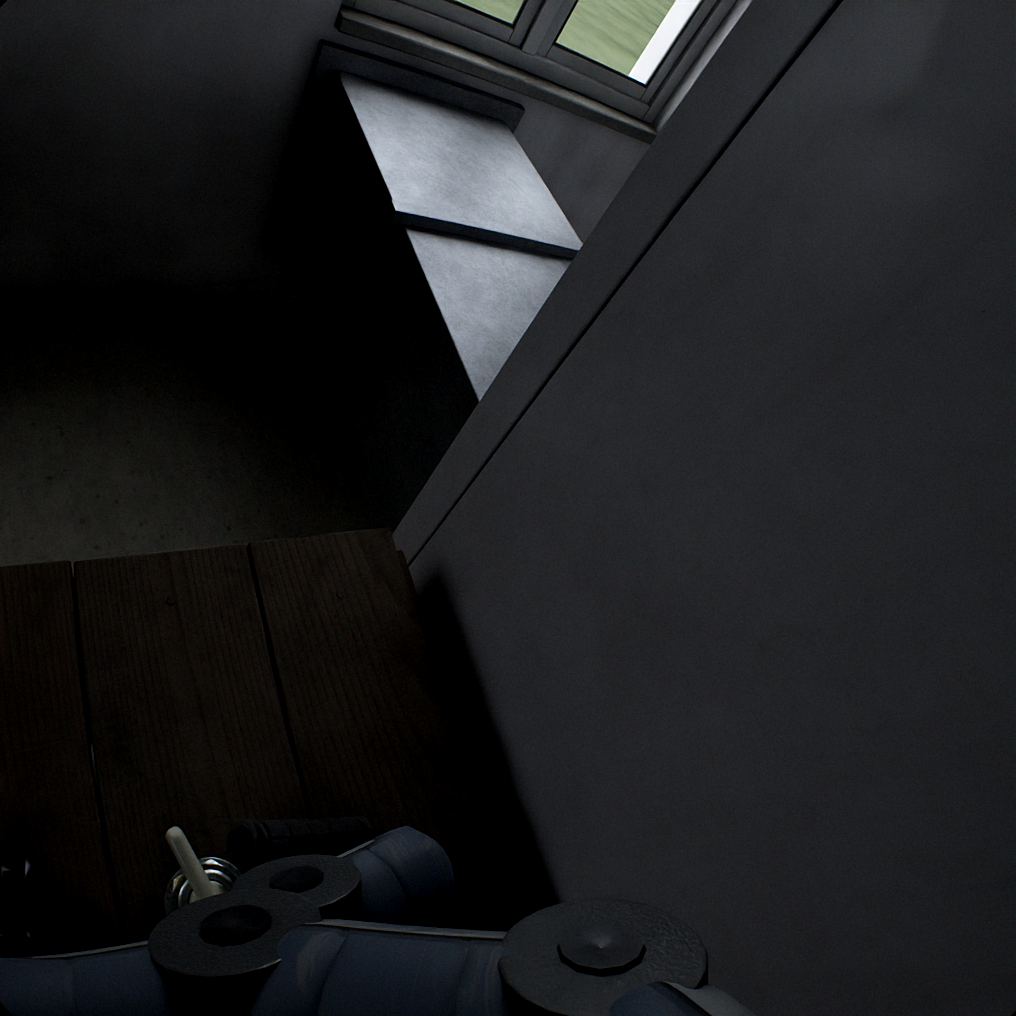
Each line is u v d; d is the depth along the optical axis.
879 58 0.288
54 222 1.204
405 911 0.087
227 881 0.404
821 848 0.353
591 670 0.517
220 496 1.313
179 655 0.509
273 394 1.528
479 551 0.649
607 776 0.509
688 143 0.396
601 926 0.050
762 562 0.378
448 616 0.715
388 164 1.032
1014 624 0.266
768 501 0.372
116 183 1.195
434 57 1.207
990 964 0.267
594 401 0.489
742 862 0.402
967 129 0.260
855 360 0.321
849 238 0.316
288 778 0.499
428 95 1.273
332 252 1.207
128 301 1.457
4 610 0.456
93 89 1.016
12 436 1.150
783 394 0.358
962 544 0.284
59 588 0.487
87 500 1.165
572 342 0.508
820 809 0.353
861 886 0.332
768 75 0.343
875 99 0.294
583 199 1.733
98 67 0.986
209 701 0.502
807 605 0.355
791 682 0.367
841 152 0.314
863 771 0.331
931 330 0.288
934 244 0.281
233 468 1.364
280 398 1.531
